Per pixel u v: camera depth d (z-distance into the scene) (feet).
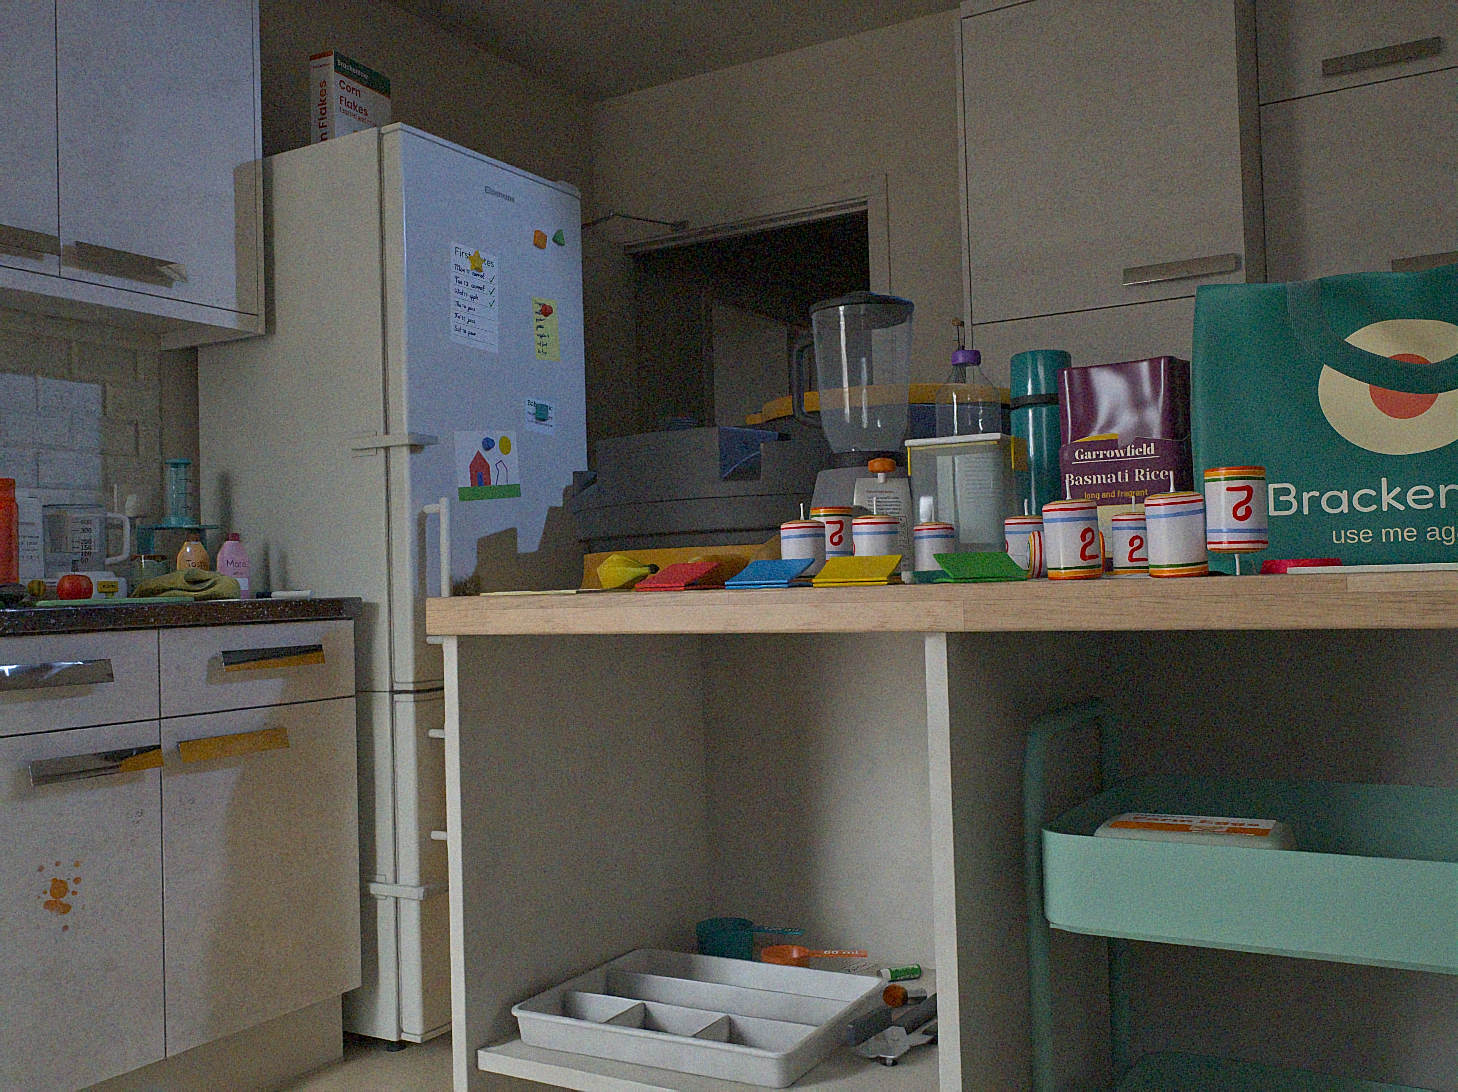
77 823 6.887
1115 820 3.546
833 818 5.083
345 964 8.399
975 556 3.566
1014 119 9.959
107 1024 6.986
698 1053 3.857
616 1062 4.005
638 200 14.007
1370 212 9.489
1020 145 9.933
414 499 8.629
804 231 18.600
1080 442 4.311
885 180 12.515
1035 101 9.878
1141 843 3.256
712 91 13.554
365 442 8.684
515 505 9.500
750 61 13.322
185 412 9.785
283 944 7.989
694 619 3.633
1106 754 4.215
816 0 11.966
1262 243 9.779
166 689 7.371
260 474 9.298
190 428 9.817
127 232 8.243
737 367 19.356
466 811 4.164
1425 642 4.065
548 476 9.838
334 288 8.943
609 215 13.093
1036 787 3.534
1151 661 4.483
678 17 12.239
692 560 4.895
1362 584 2.789
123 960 7.080
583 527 8.369
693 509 7.541
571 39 12.661
